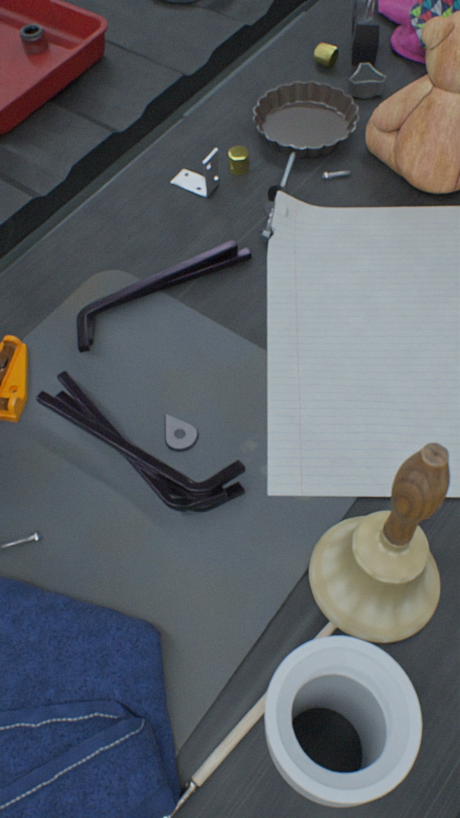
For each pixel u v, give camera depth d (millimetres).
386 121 617
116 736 381
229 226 630
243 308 581
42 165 691
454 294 580
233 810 395
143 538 478
